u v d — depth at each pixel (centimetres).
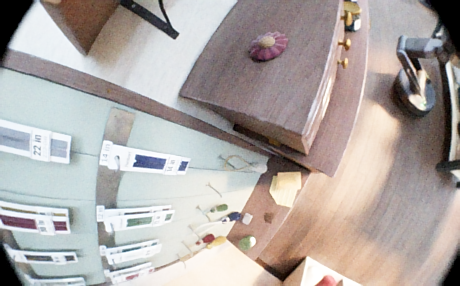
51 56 7.6
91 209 21.1
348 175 106.8
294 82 16.2
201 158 43.9
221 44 25.5
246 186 82.0
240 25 23.7
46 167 11.3
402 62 45.4
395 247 59.2
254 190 93.2
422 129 58.5
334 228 104.5
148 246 36.3
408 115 68.4
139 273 33.9
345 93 32.7
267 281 106.8
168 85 30.3
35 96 6.7
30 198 8.0
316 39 14.7
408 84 55.9
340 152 32.5
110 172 22.8
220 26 27.5
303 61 15.7
